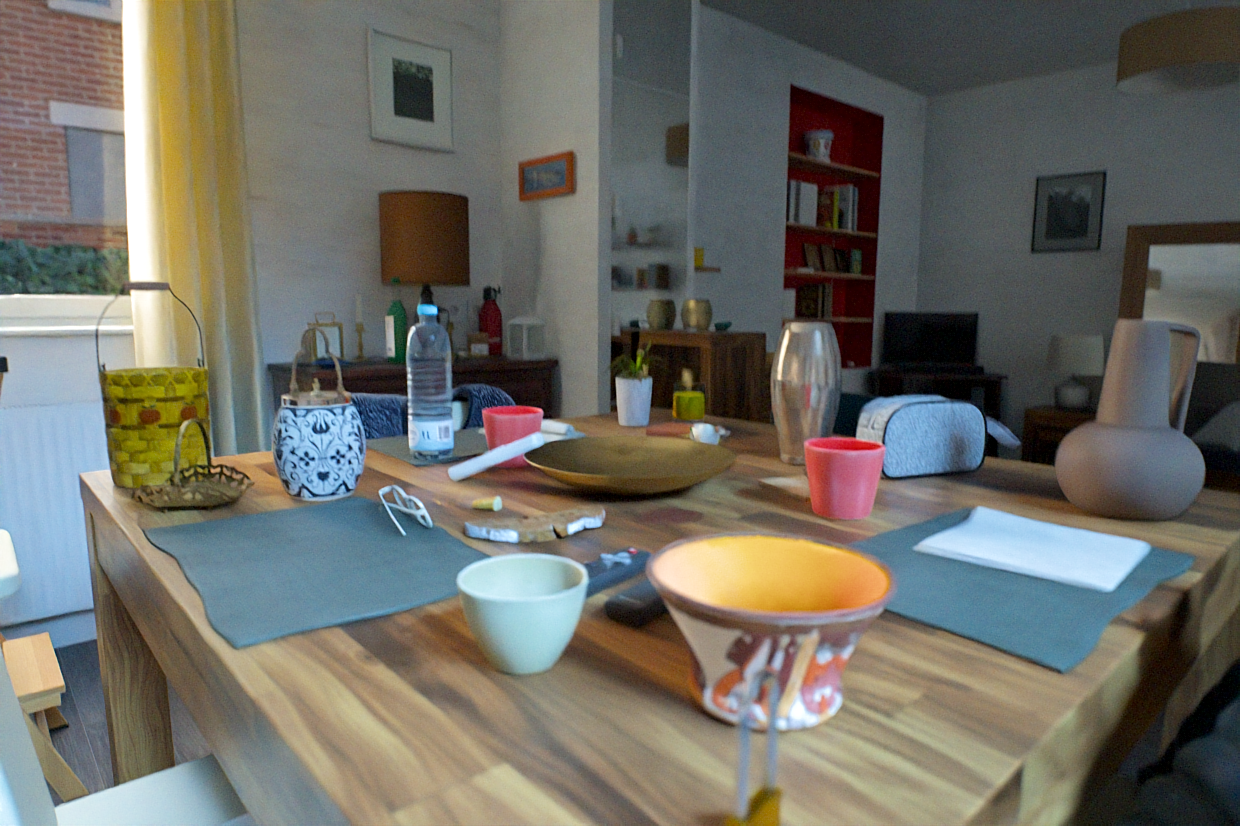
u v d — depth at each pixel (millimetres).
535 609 543
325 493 1073
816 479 1011
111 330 2258
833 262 5168
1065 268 4829
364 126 2731
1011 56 4479
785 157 4380
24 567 2122
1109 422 1032
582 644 629
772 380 1362
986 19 3914
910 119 5272
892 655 612
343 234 2727
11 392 2134
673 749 479
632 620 661
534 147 2945
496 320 3008
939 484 1218
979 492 1166
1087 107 4646
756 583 599
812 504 1038
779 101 4288
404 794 431
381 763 460
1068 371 4519
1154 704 741
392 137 2771
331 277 2716
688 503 1087
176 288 2272
